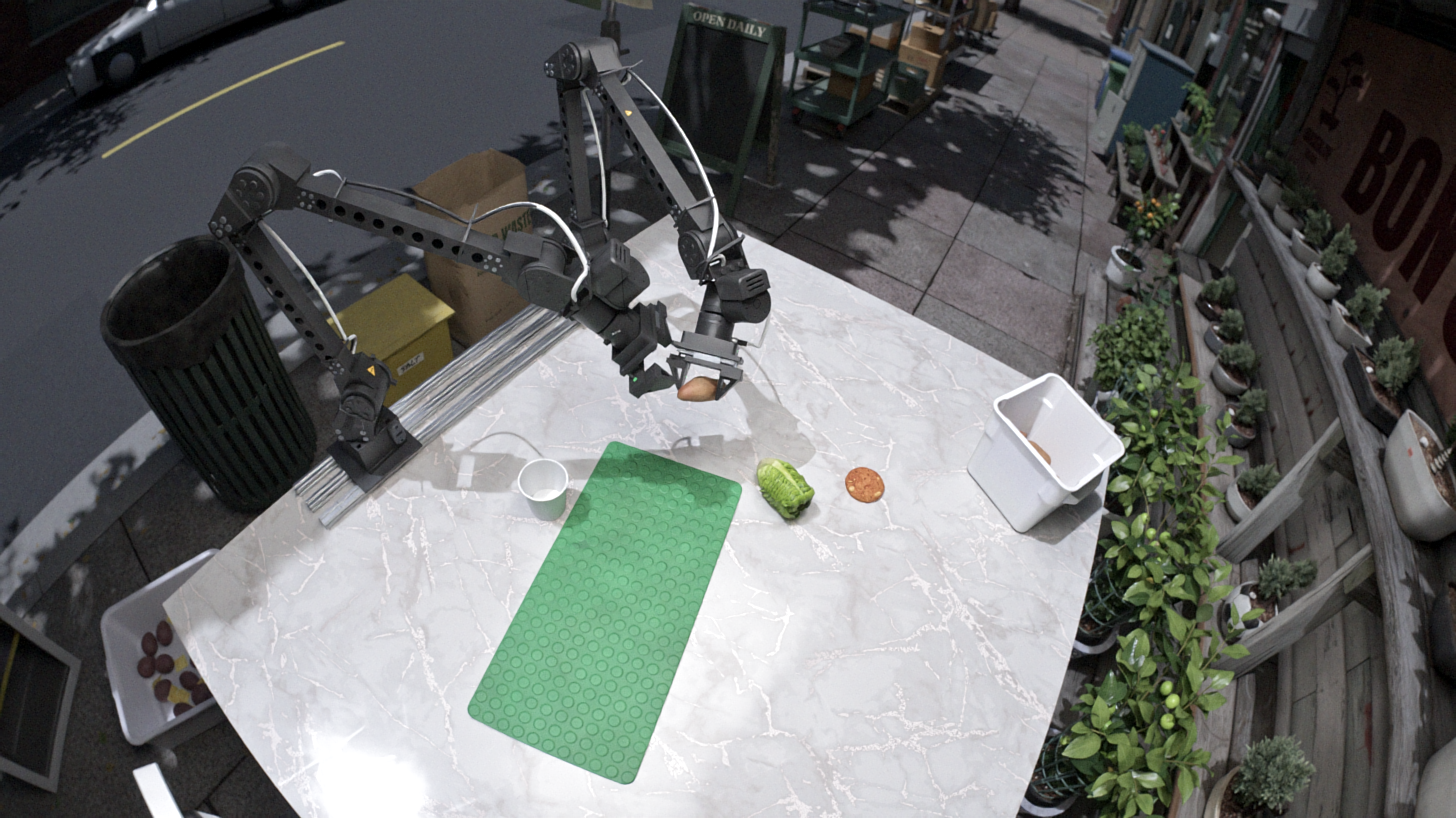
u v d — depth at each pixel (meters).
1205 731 0.876
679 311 1.372
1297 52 2.082
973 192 3.724
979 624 0.911
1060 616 0.926
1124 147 4.240
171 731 0.951
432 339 1.923
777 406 1.206
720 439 1.132
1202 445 1.101
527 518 0.963
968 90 5.541
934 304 2.759
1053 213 3.740
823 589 0.938
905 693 0.821
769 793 0.702
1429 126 0.803
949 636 0.893
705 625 0.875
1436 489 0.528
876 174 3.666
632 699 0.776
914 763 0.741
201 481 1.599
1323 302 1.206
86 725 0.901
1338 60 1.410
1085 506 1.106
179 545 1.420
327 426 1.861
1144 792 0.757
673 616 0.875
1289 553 1.177
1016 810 0.683
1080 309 2.876
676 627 0.863
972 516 1.067
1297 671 0.906
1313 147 1.615
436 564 0.878
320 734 0.647
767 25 2.540
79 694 0.954
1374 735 0.529
